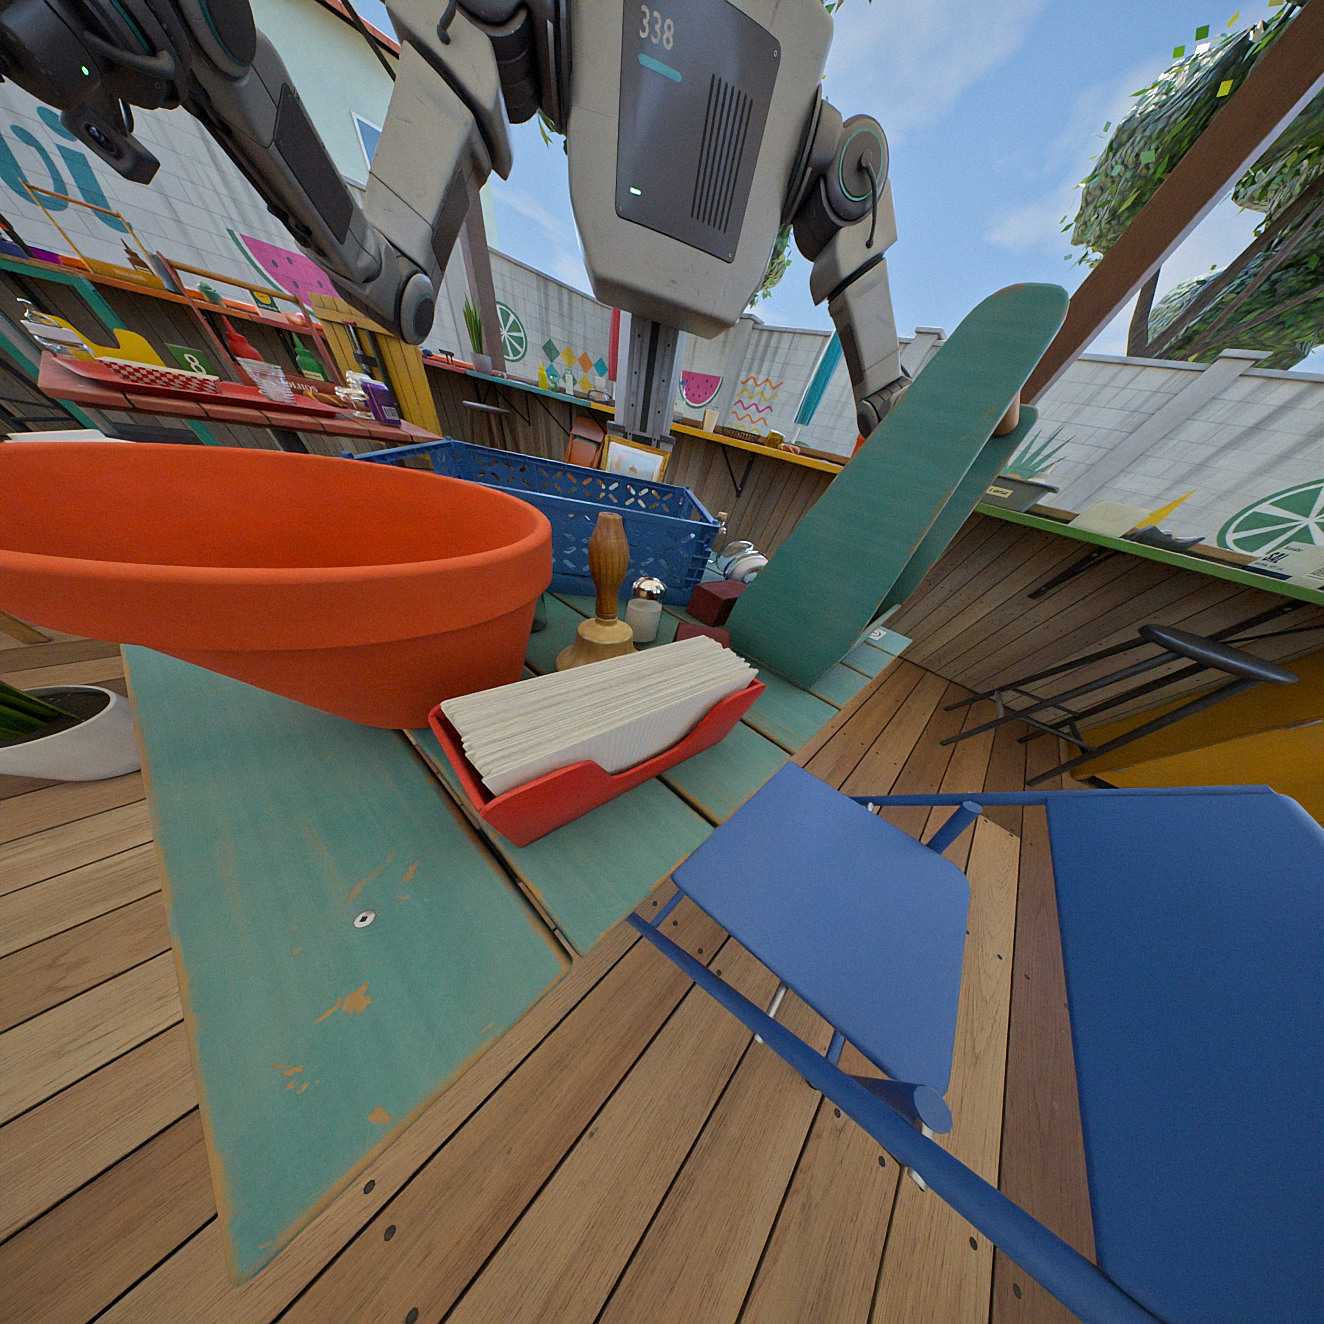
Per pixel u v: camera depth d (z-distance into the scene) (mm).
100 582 74
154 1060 446
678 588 402
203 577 78
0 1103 402
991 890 891
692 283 471
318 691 137
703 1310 391
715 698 170
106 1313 332
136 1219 368
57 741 583
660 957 639
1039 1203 501
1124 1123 171
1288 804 255
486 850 163
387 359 1601
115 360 746
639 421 735
